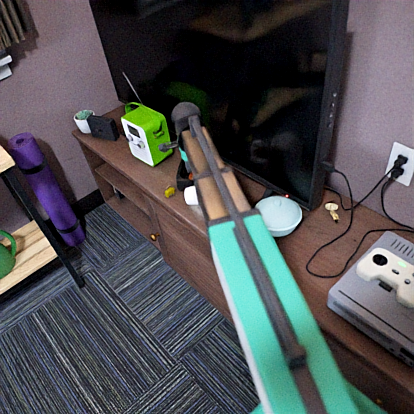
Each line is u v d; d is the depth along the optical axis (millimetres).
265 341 473
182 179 1177
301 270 951
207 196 680
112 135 1440
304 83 782
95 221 1962
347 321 843
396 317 771
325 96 760
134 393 1334
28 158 1464
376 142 996
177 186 1201
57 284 1711
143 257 1755
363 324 793
